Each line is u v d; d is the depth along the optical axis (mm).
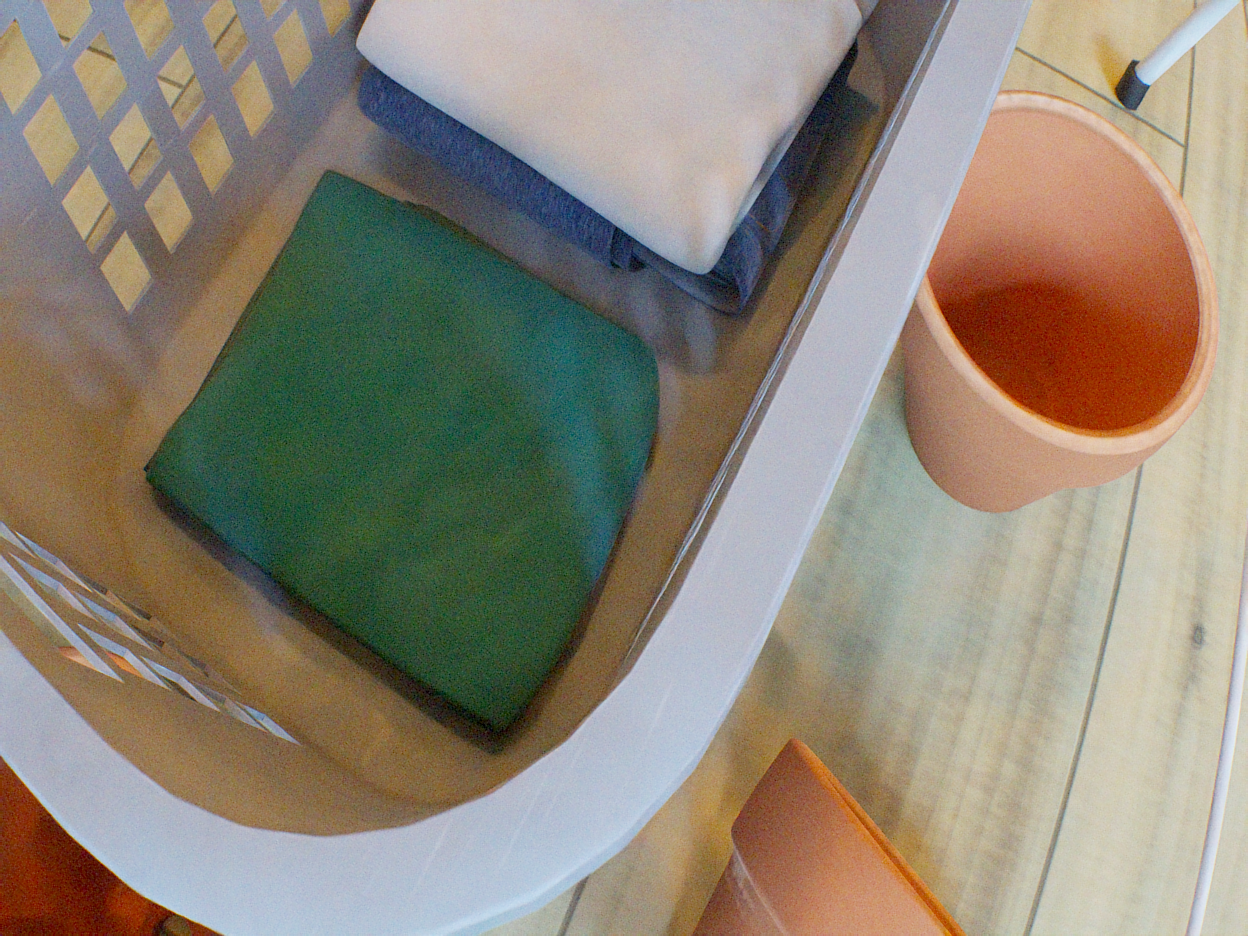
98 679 243
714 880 450
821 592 497
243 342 526
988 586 498
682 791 464
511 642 465
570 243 535
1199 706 474
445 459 498
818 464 220
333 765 446
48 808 193
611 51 515
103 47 622
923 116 254
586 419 503
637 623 486
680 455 516
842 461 222
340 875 190
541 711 472
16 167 407
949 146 251
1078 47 625
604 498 491
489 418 505
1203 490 516
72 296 464
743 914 347
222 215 540
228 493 489
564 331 520
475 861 192
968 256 499
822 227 564
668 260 545
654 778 198
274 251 558
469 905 189
